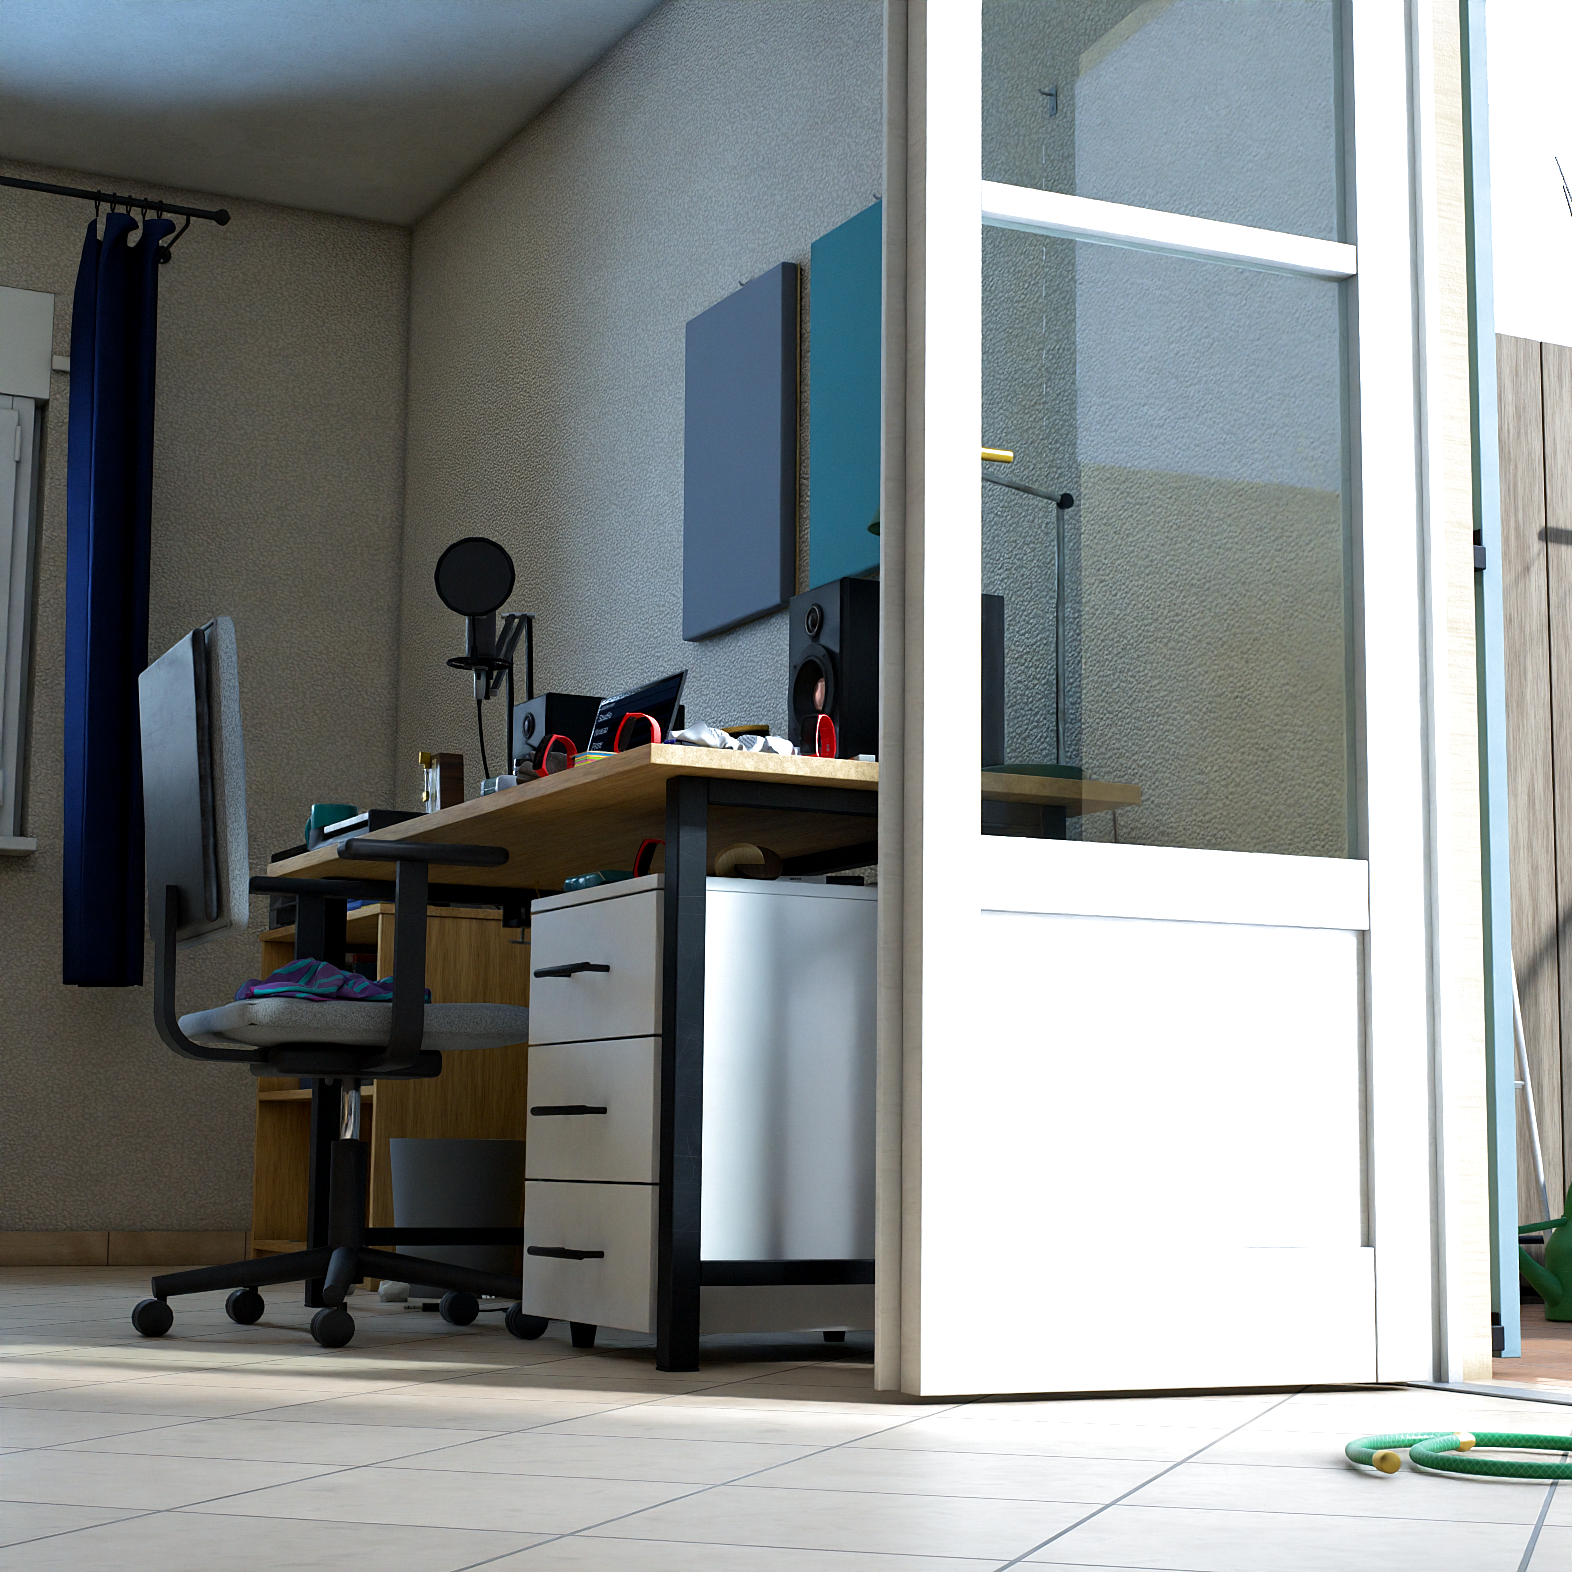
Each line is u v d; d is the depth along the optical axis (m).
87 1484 2.053
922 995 2.857
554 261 5.732
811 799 3.379
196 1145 6.117
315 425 6.446
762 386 4.686
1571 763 5.176
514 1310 3.763
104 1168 6.017
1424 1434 2.405
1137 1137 2.957
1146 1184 2.955
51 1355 3.341
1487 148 3.516
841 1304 3.383
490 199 6.121
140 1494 1.997
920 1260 2.820
